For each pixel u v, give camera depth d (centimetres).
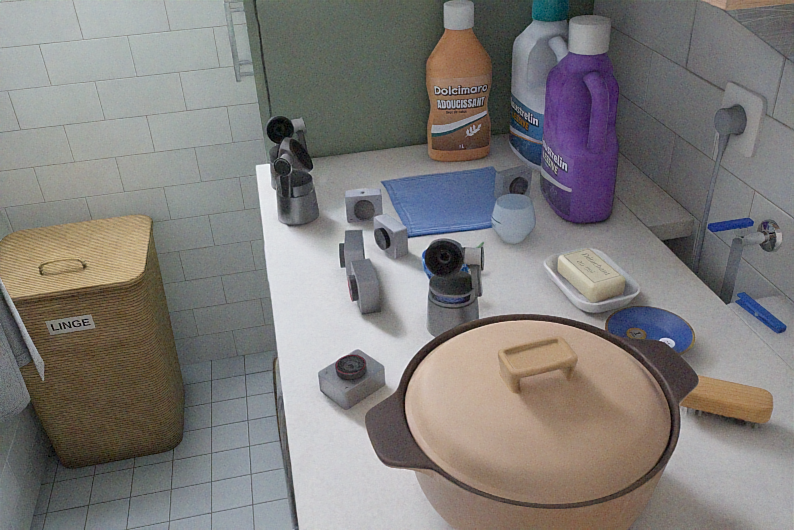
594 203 109.6
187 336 224.7
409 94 135.1
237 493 186.4
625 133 129.5
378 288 93.3
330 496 70.8
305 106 132.3
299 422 79.3
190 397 217.3
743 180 99.2
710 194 100.4
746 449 73.3
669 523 66.5
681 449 73.7
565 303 95.2
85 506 185.2
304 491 71.4
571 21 103.1
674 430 60.7
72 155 189.5
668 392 64.6
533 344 63.4
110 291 168.4
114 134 188.8
